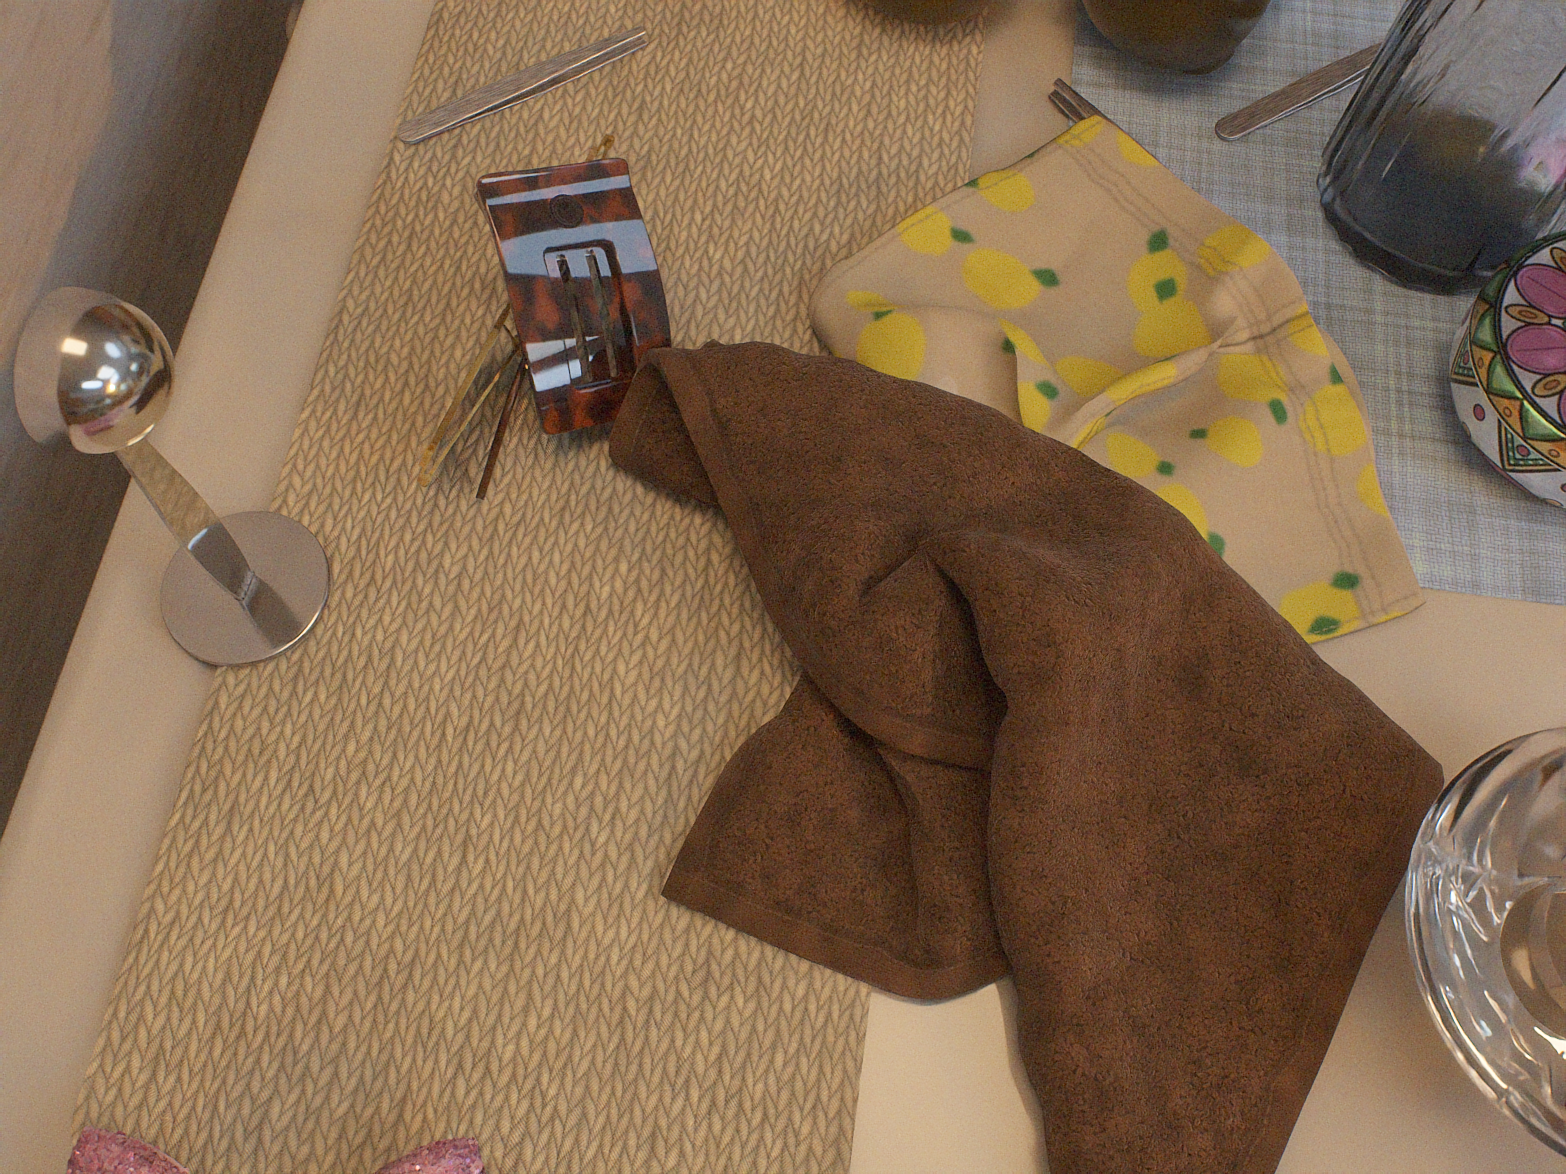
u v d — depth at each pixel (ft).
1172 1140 1.194
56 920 1.295
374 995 1.257
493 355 1.522
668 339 1.467
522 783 1.335
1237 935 1.265
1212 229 1.563
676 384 1.386
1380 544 1.442
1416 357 1.540
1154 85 1.690
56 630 1.844
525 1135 1.212
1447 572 1.439
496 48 1.693
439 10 1.717
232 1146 1.207
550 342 1.400
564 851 1.310
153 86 1.907
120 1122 1.214
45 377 0.984
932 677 1.268
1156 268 1.574
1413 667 1.402
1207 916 1.267
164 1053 1.237
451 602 1.408
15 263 1.656
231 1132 1.211
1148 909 1.262
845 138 1.643
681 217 1.596
